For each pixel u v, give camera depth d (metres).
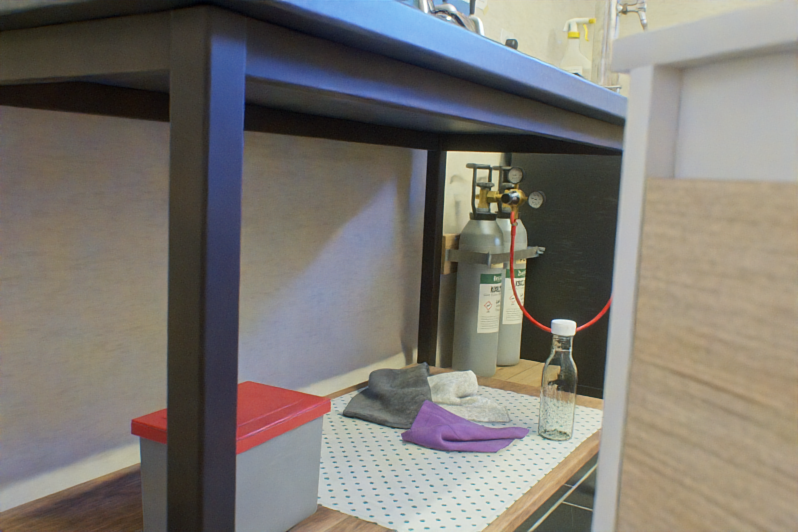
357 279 1.620
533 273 2.121
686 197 0.299
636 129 0.328
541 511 1.515
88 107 0.949
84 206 1.034
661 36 0.312
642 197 0.325
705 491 0.289
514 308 2.024
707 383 0.288
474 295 1.882
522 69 0.789
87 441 1.076
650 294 0.319
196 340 0.485
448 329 2.009
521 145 1.623
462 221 2.013
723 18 0.280
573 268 2.057
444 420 1.328
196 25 0.464
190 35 0.468
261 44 0.510
